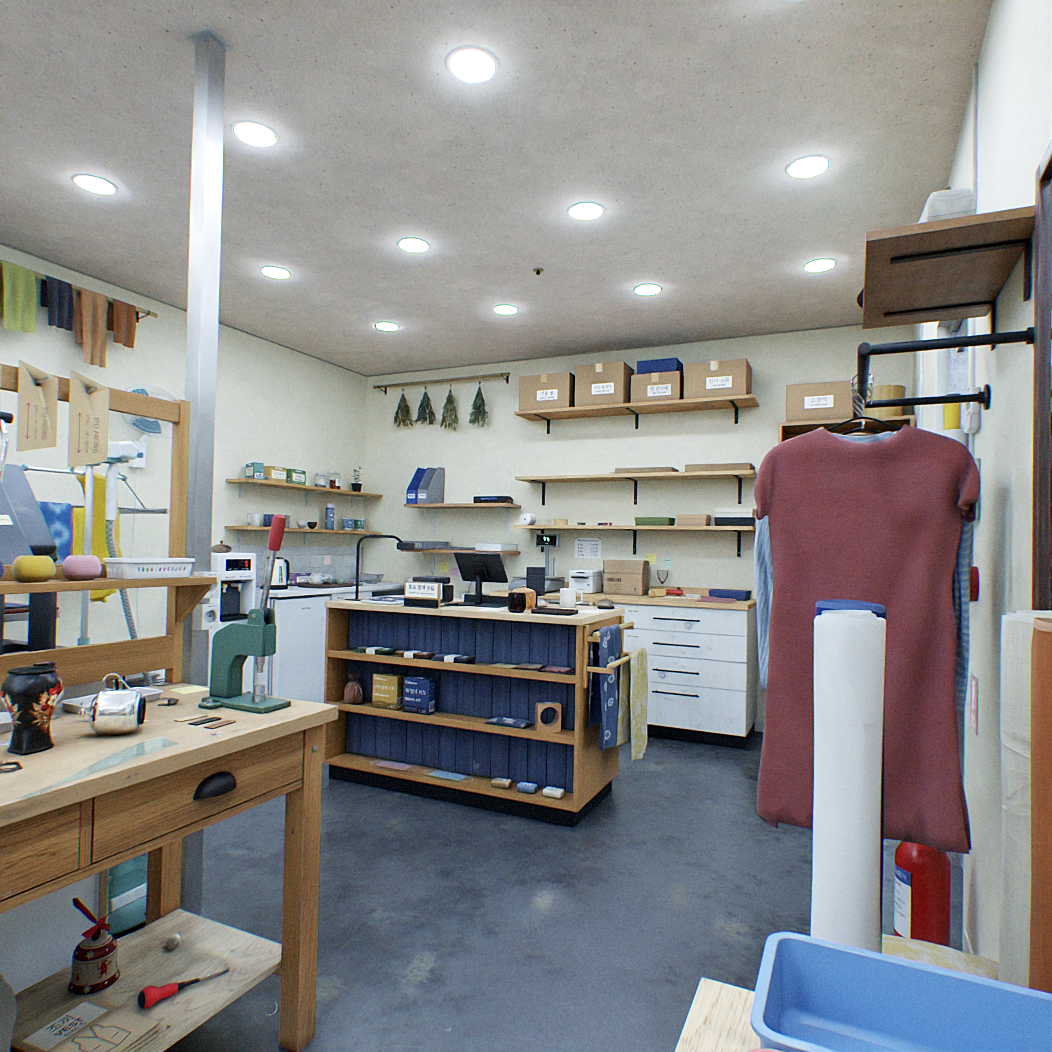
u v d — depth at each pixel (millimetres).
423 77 2193
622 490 5101
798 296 4004
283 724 1547
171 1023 1439
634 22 1946
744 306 4186
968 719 2095
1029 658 767
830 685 732
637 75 2164
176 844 1881
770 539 1761
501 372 5551
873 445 1665
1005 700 792
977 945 1903
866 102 2271
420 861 2637
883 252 1480
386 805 3195
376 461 6051
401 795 3326
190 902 1999
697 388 4595
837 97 2249
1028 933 761
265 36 2029
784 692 1727
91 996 1518
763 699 4649
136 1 1907
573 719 3133
